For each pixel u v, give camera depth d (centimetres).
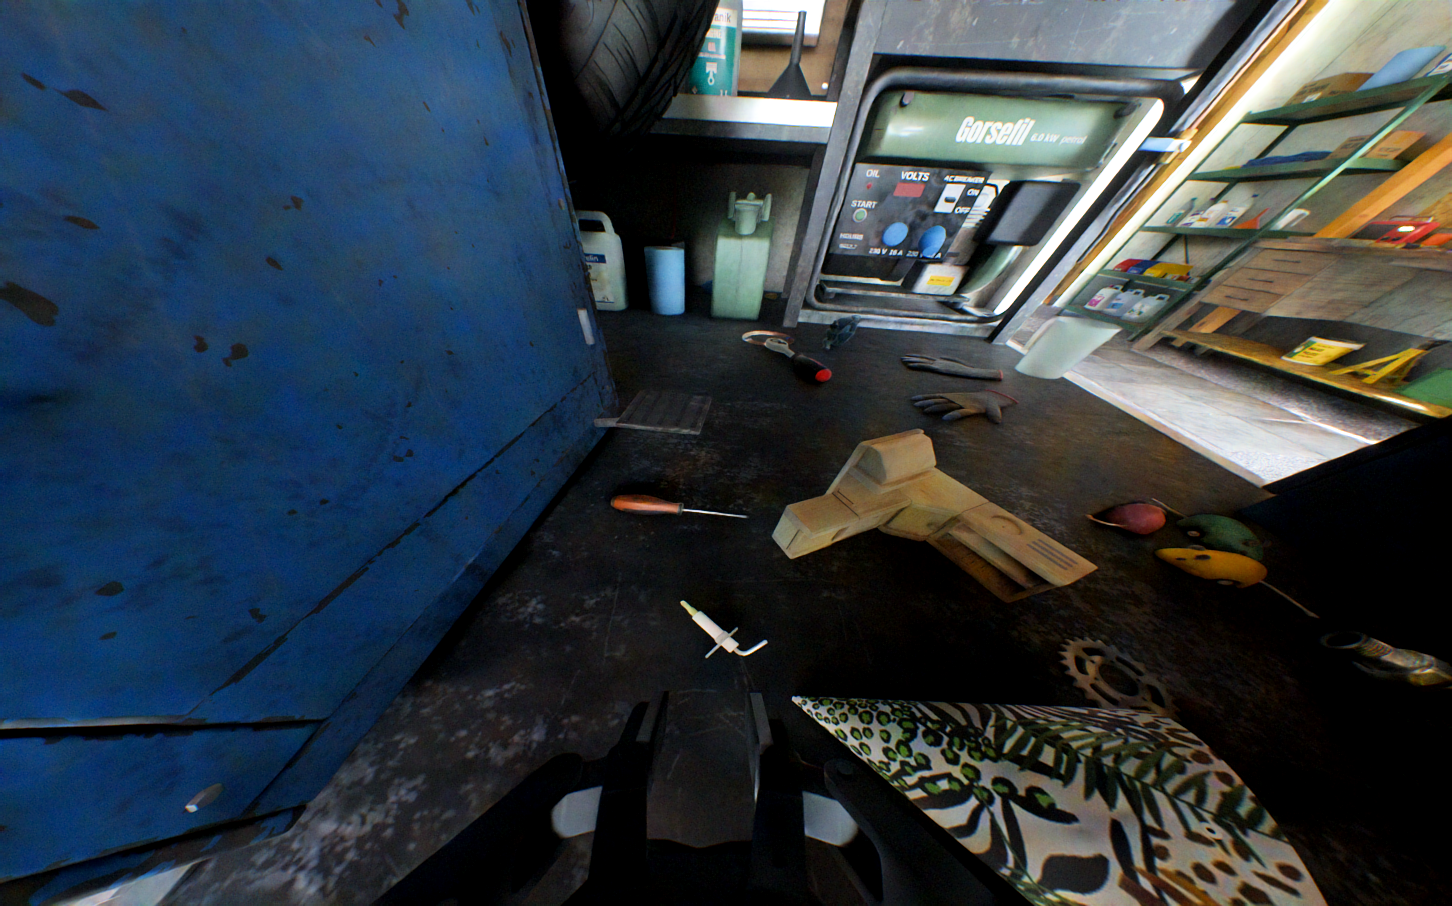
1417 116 205.8
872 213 80.5
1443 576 29.0
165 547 10.3
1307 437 165.5
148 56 8.6
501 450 24.9
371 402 15.2
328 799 17.8
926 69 60.5
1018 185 73.9
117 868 10.7
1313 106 219.0
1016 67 63.0
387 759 19.1
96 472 8.9
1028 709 18.0
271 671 13.7
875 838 8.2
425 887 6.8
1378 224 200.9
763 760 10.5
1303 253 201.7
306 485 13.4
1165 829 12.1
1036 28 55.0
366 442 15.3
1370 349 207.4
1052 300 422.4
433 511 20.0
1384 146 199.4
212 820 12.7
